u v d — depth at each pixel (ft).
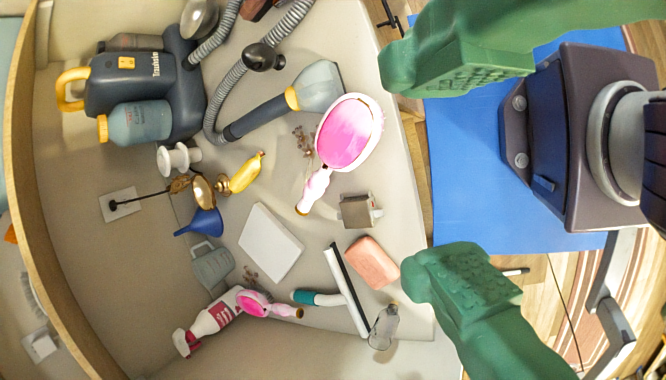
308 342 1.568
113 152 1.355
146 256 1.538
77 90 0.976
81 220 1.054
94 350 0.656
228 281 2.150
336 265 1.312
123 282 1.293
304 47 1.079
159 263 1.635
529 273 3.296
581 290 2.719
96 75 0.747
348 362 1.291
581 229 0.501
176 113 1.357
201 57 1.268
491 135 1.141
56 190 0.864
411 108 1.692
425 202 2.531
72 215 0.985
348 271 1.375
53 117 0.799
